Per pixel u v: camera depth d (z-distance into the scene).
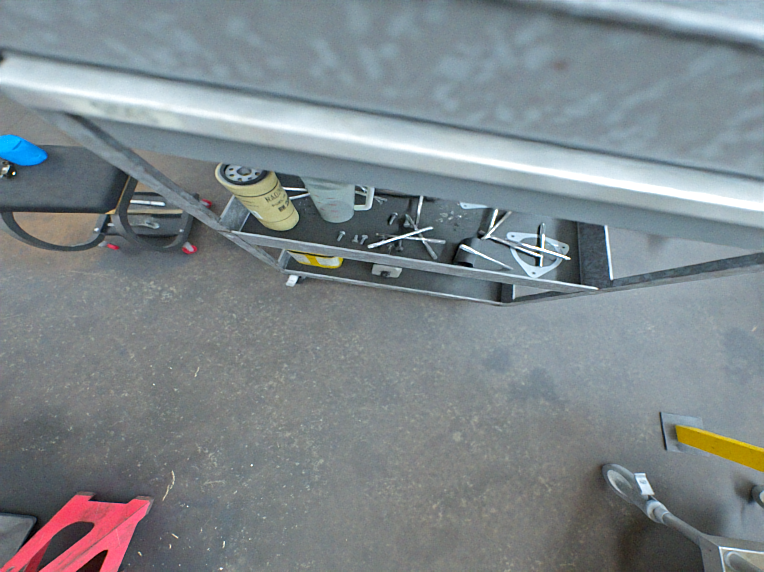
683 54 0.114
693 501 0.853
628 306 1.097
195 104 0.169
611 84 0.131
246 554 0.718
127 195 0.719
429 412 0.886
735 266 0.342
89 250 0.995
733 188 0.181
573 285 0.504
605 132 0.159
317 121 0.172
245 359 0.899
